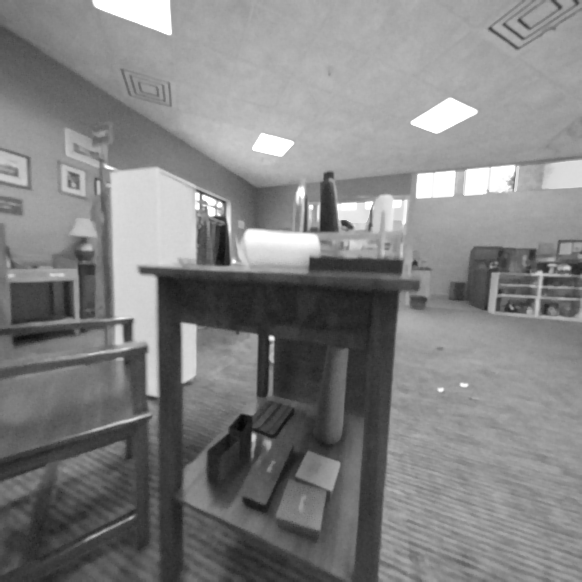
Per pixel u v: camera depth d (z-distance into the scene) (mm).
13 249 2386
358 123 3551
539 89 2786
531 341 2904
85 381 806
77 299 2539
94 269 2722
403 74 2632
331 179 1054
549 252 6144
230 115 3466
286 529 523
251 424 766
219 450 668
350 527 533
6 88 2277
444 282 7087
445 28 2121
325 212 1041
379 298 381
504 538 740
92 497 826
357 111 3285
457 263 6938
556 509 837
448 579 638
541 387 1734
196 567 645
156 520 759
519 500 866
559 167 7996
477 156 4452
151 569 638
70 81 2720
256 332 474
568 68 2490
